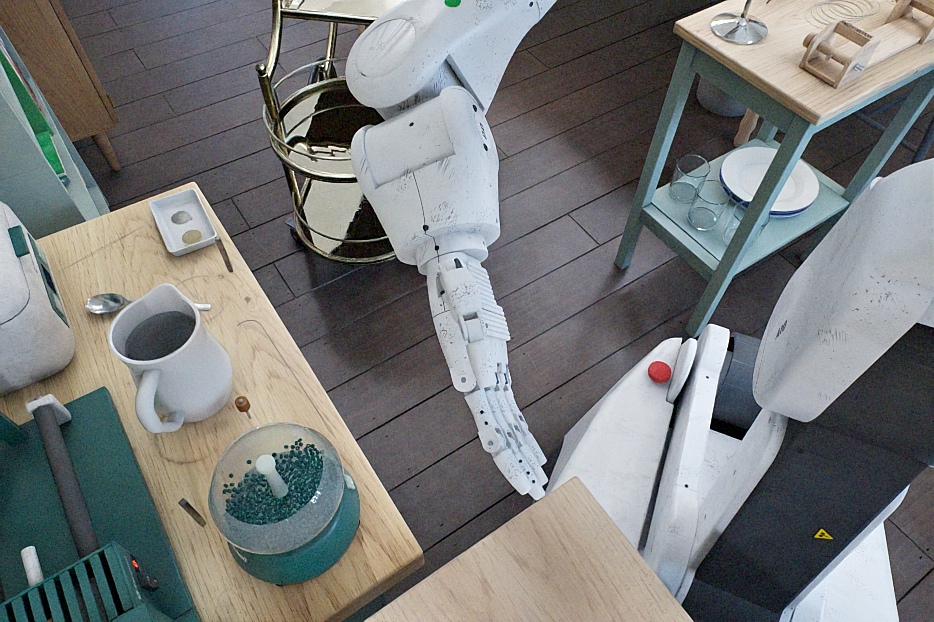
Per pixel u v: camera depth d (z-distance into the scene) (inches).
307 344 64.46
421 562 24.76
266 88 54.68
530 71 91.79
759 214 51.48
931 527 55.06
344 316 66.44
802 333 22.39
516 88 89.45
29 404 24.93
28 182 34.20
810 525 27.75
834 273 21.25
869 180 61.78
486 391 17.77
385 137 19.06
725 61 46.99
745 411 42.70
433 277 18.08
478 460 57.59
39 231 36.37
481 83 20.82
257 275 69.37
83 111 70.03
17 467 25.12
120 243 32.63
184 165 79.05
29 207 35.14
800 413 23.87
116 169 77.94
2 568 23.00
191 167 78.87
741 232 53.87
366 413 60.08
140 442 26.46
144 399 22.65
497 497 55.67
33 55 63.94
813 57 45.67
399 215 18.70
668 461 41.48
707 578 32.67
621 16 100.41
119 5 99.07
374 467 57.04
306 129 57.09
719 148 82.83
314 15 55.33
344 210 66.02
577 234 73.76
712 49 47.47
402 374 62.58
